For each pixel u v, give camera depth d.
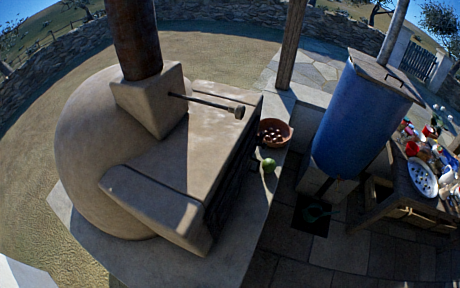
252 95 0.634
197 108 0.576
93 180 0.407
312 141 1.496
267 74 2.962
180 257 0.580
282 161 0.875
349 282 1.101
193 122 0.534
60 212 0.598
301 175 1.507
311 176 1.391
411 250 1.199
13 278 0.343
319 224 1.424
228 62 3.202
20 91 2.394
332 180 1.385
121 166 0.421
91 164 0.396
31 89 2.768
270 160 0.799
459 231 1.203
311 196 1.597
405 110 0.713
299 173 1.666
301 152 1.883
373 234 1.351
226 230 0.659
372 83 0.708
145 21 0.286
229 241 0.633
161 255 0.576
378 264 1.168
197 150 0.469
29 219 1.087
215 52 3.520
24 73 2.327
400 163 0.884
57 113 2.229
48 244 1.014
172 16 5.915
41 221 1.129
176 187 0.400
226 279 0.545
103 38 4.626
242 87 2.649
